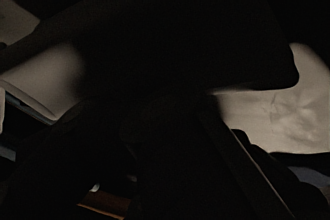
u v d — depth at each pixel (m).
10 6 0.286
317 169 0.467
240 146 0.052
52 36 0.212
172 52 0.214
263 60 0.207
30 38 0.227
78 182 0.092
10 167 2.507
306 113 0.337
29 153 0.107
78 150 0.092
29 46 0.227
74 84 0.265
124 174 0.081
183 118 0.064
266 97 0.330
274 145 0.474
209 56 0.211
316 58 0.236
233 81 0.225
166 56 0.218
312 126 0.365
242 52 0.203
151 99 0.079
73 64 0.236
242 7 0.169
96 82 0.257
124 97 0.099
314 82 0.271
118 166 0.080
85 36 0.202
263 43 0.193
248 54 0.204
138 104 0.080
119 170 0.081
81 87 0.266
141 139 0.066
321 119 0.339
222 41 0.197
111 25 0.190
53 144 0.093
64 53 0.220
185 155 0.053
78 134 0.092
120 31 0.195
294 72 0.225
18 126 0.623
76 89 0.270
